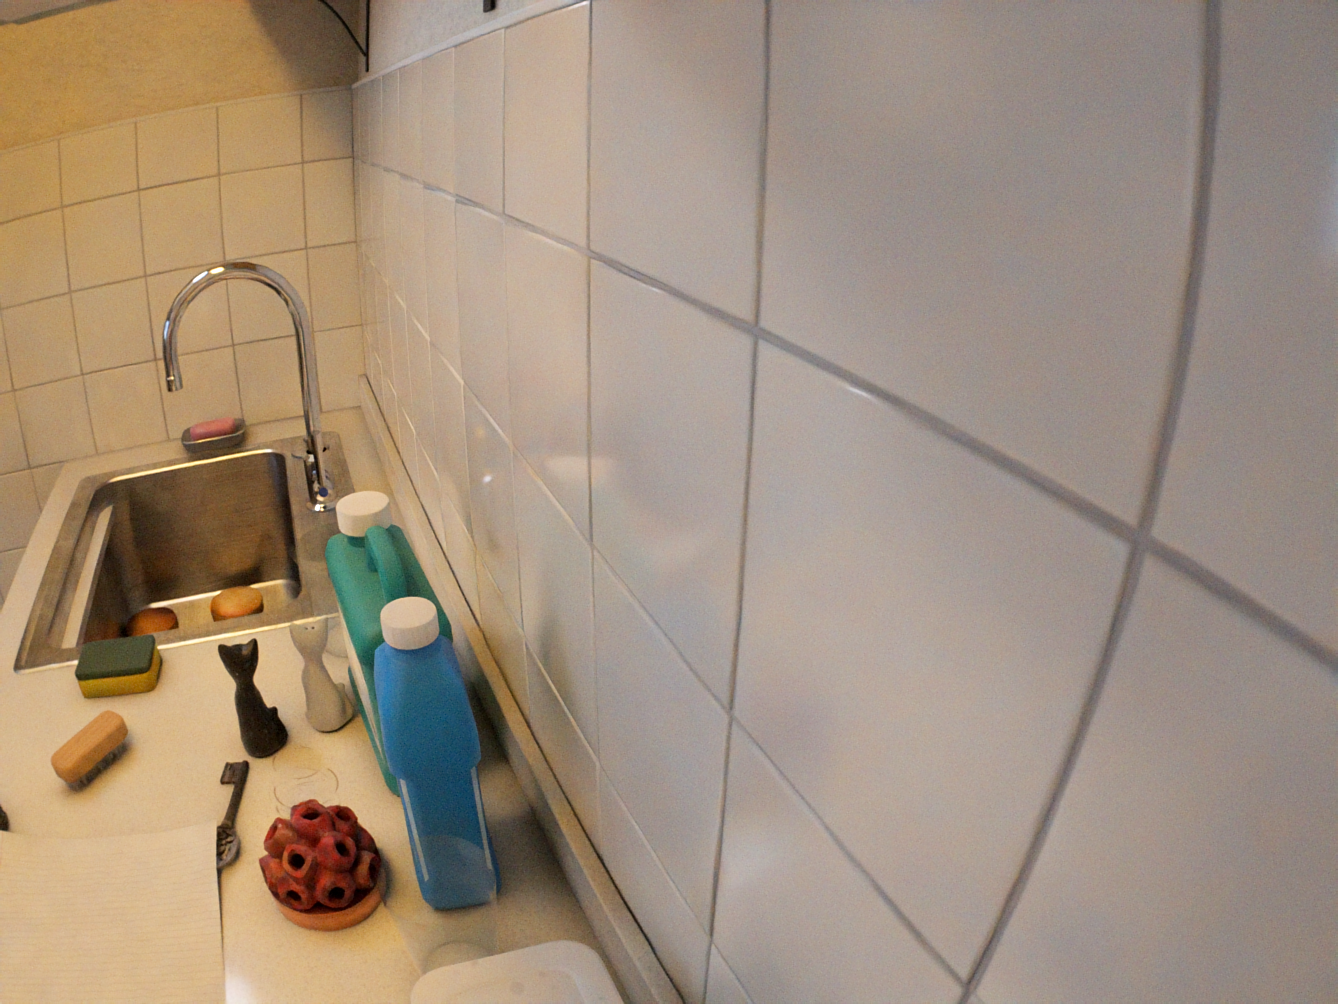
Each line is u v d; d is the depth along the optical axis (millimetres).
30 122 1069
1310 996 111
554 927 580
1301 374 114
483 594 781
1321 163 101
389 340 1141
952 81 176
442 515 927
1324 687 115
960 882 220
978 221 180
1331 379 109
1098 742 170
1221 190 121
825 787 283
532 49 433
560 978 438
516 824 674
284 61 1254
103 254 1226
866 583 246
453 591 883
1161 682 152
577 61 377
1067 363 165
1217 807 139
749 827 344
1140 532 156
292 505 1180
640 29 313
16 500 1294
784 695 300
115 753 690
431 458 934
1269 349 120
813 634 276
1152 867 155
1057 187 157
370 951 542
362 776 711
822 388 250
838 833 279
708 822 384
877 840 257
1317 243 106
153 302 1305
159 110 1185
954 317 194
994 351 184
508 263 532
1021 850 196
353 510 708
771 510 289
